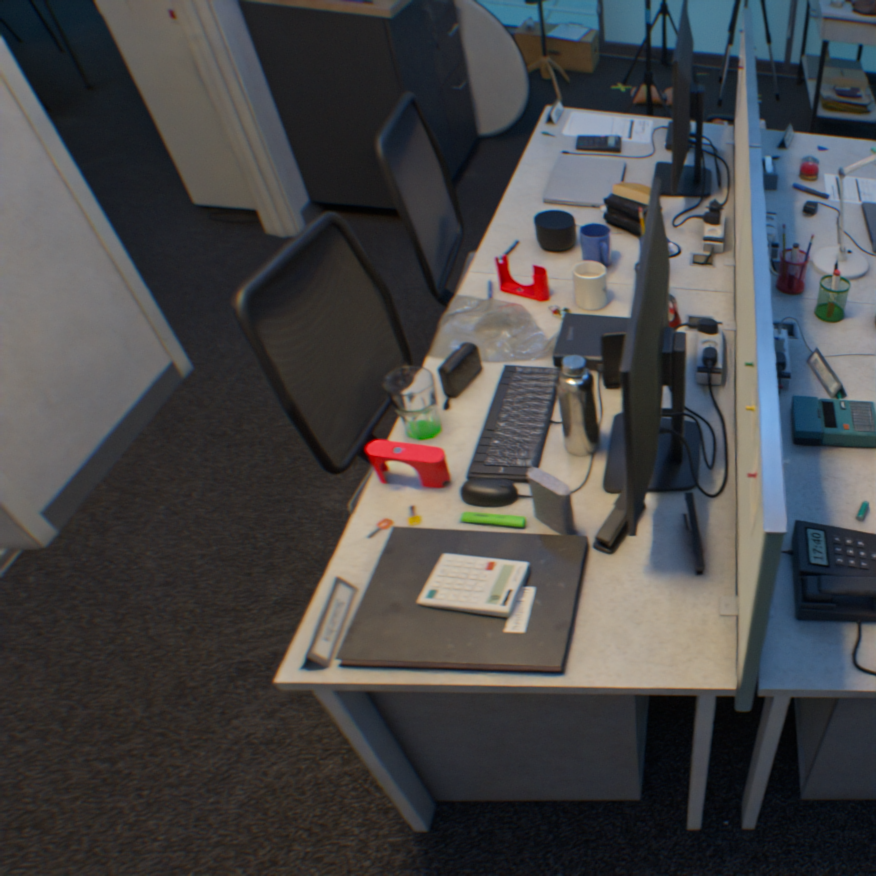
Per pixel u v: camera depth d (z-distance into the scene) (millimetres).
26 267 1952
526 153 2442
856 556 1364
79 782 1645
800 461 1578
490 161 3976
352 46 2876
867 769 1672
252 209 3320
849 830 1776
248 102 2845
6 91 1873
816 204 2380
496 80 3851
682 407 1407
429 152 2220
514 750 1510
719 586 1327
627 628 1244
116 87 4045
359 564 1267
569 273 1974
